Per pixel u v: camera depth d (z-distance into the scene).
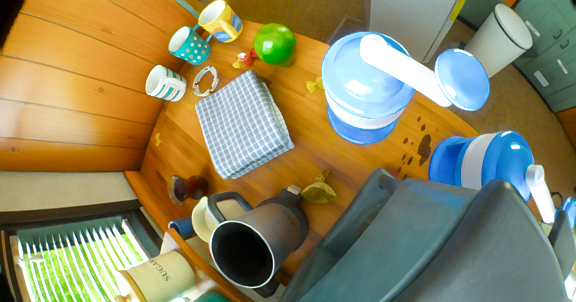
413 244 0.059
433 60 1.048
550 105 0.590
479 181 0.156
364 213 0.289
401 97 0.172
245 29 0.411
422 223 0.063
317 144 0.356
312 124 0.360
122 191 0.401
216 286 0.257
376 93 0.168
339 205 0.343
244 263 0.269
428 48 0.878
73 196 0.240
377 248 0.088
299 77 0.369
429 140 0.300
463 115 0.992
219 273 0.295
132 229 0.346
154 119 0.499
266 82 0.388
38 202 0.127
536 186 0.086
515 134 0.128
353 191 0.337
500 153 0.135
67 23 0.105
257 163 0.358
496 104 0.894
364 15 1.000
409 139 0.311
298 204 0.332
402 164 0.314
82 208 0.243
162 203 0.465
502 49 0.532
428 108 0.301
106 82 0.292
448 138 0.283
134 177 0.464
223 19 0.339
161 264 0.230
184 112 0.453
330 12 1.258
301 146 0.364
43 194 0.151
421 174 0.304
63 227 0.173
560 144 0.582
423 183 0.091
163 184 0.472
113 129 0.375
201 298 0.233
